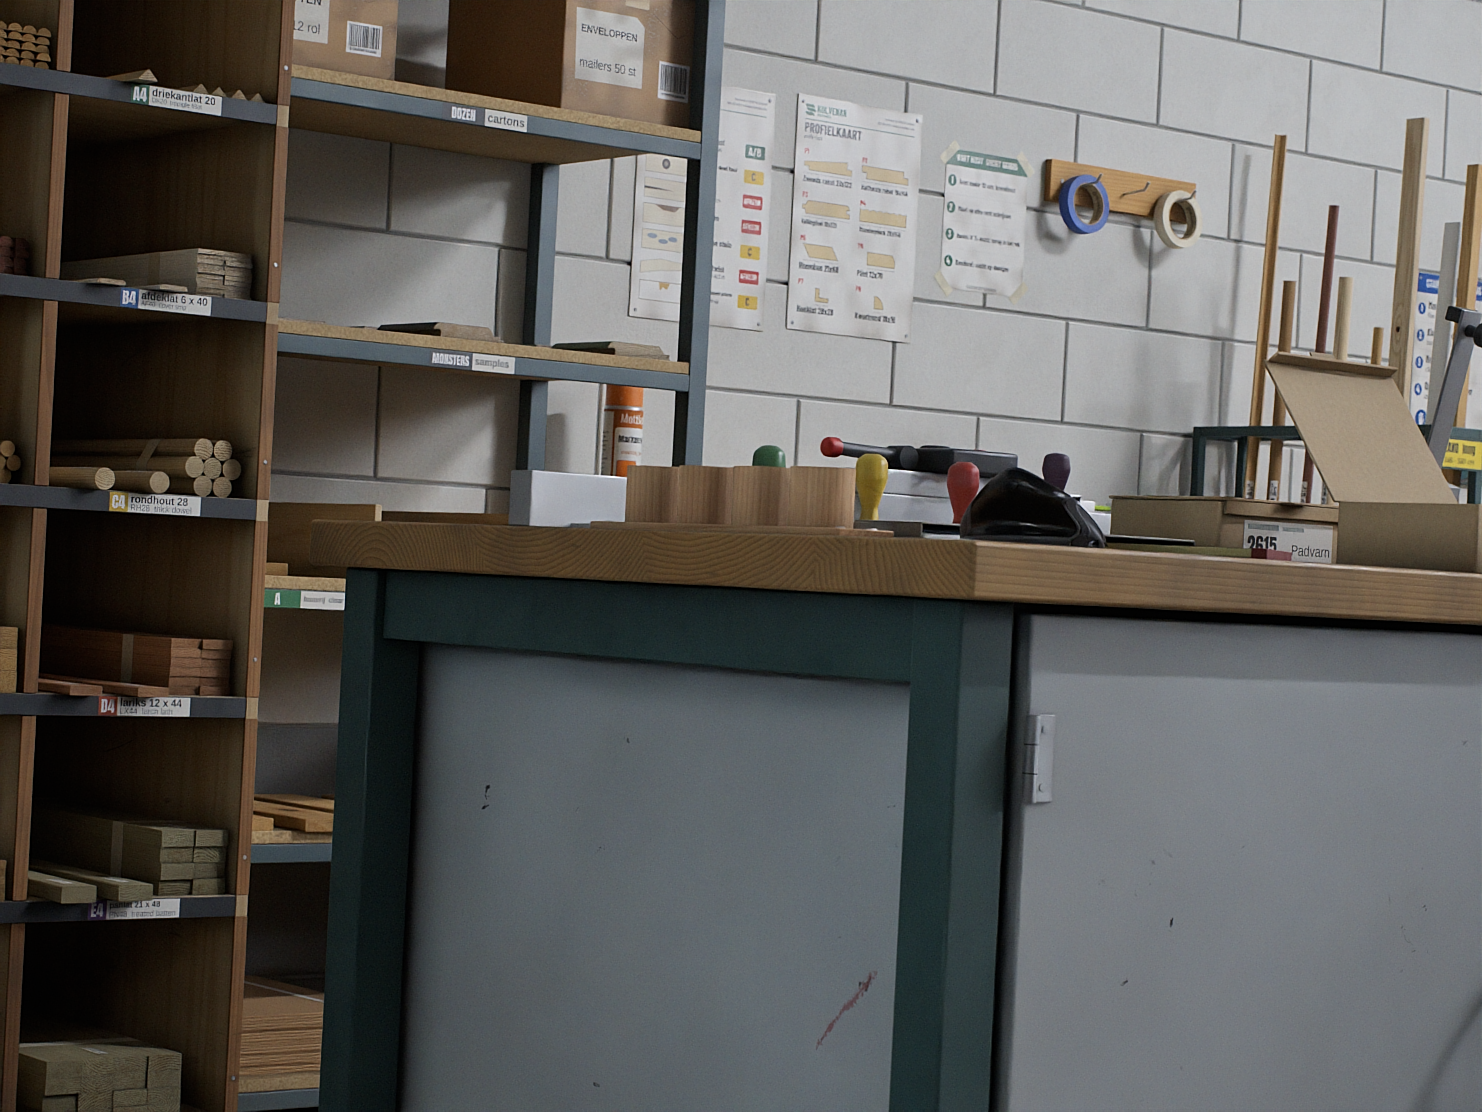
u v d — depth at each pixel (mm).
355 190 5053
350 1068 2709
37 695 3949
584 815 2560
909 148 5787
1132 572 2193
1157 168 6199
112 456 4282
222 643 4140
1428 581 2393
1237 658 2299
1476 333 3187
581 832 2562
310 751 5028
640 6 4861
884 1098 2262
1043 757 2175
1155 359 6210
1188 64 6246
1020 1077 2173
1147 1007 2249
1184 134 6247
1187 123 6249
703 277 4901
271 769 4984
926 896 2148
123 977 4367
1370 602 2352
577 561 2447
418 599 2675
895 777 2268
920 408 5832
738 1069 2392
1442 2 6729
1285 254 6439
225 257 4134
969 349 5898
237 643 4164
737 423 5555
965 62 5873
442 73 5151
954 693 2135
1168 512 2786
